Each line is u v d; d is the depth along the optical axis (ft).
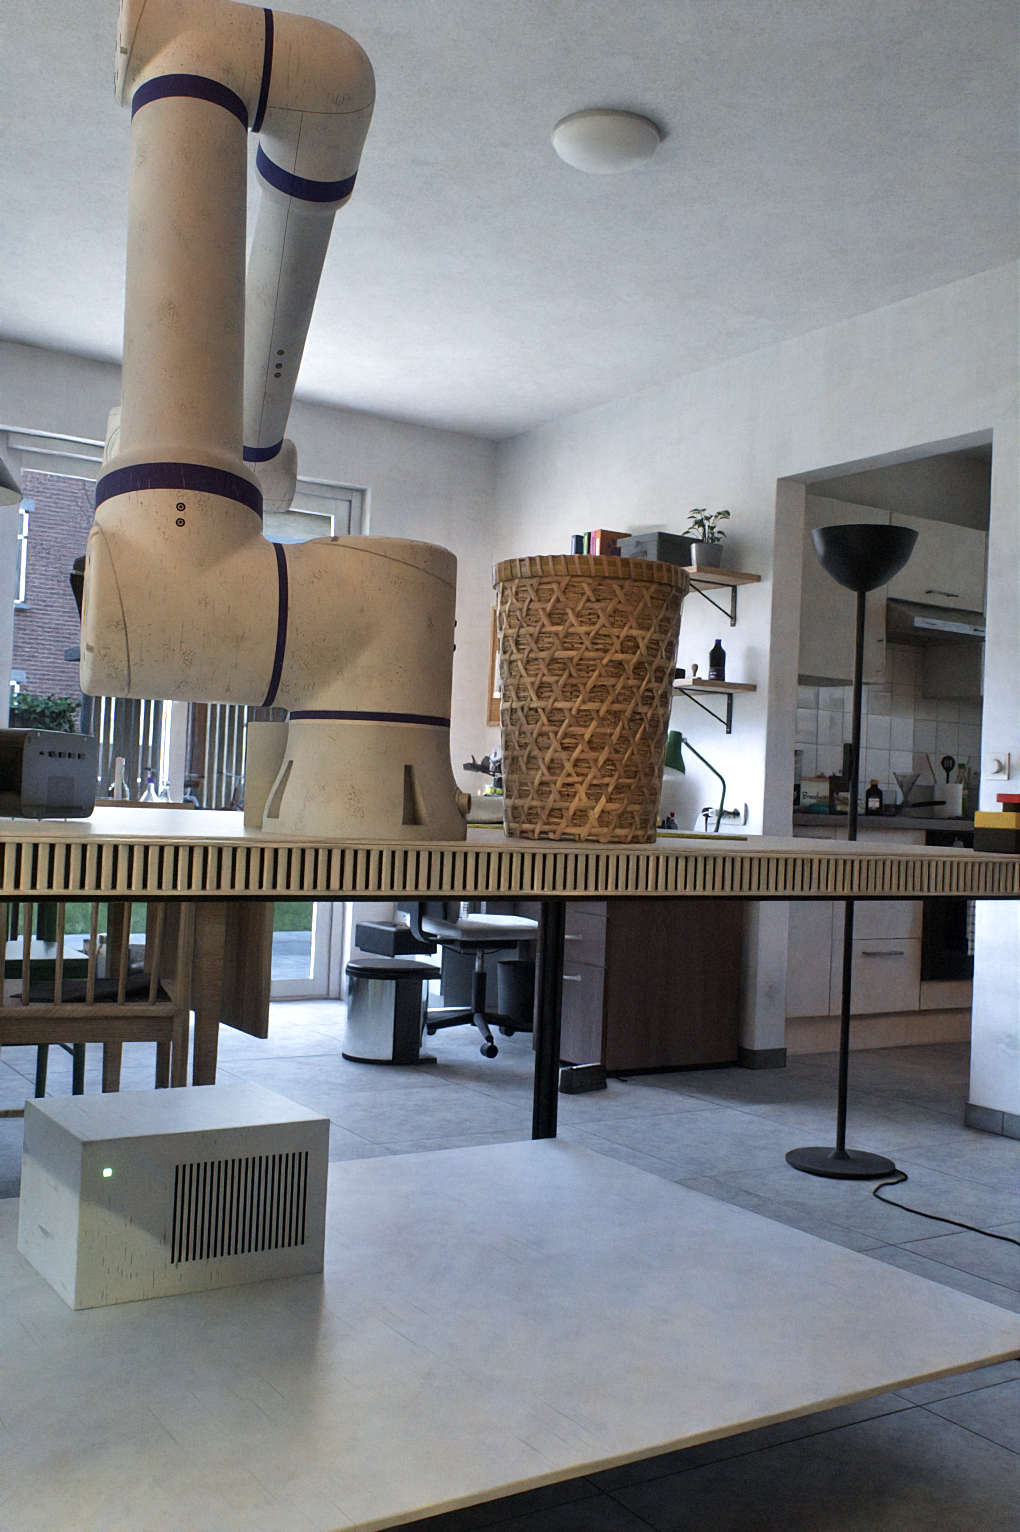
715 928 16.544
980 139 11.683
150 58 4.722
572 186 12.908
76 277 15.785
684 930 16.297
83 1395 5.267
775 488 16.895
